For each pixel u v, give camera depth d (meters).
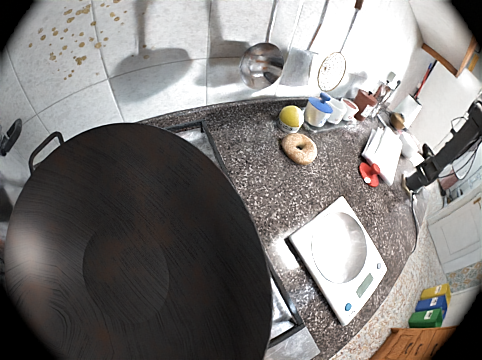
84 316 0.074
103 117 0.249
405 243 0.255
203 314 0.113
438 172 0.246
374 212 0.301
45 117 0.150
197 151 0.148
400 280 0.885
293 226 0.263
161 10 0.153
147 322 0.107
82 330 0.057
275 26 0.251
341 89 0.517
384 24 0.269
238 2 0.187
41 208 0.098
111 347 0.061
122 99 0.247
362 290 0.181
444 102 0.654
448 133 0.708
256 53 0.250
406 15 0.214
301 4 0.212
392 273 0.211
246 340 0.075
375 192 0.338
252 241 0.113
